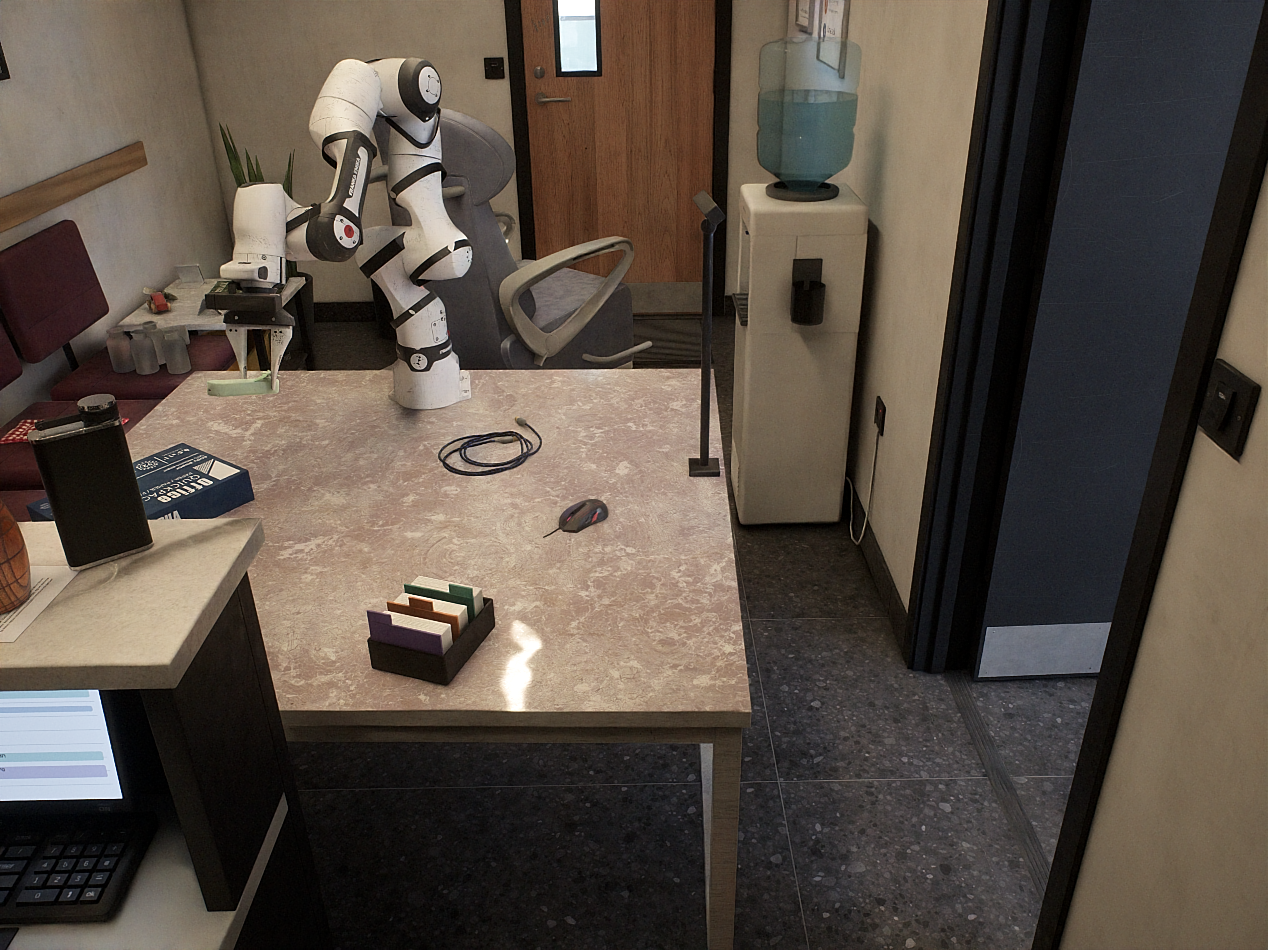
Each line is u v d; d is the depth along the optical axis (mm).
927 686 2501
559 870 2021
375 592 1621
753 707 2442
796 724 2387
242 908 1069
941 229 2257
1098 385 2148
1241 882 1168
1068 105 1899
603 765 2277
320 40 4404
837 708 2435
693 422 2176
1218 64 1858
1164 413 1295
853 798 2179
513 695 1394
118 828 1128
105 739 1065
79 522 1004
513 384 2378
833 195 2788
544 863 2037
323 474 1986
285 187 4372
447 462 2024
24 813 1097
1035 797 2175
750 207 2749
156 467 1885
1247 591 1147
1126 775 1440
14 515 2397
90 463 991
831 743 2329
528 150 4627
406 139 2077
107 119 3678
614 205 4749
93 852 1093
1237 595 1166
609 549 1726
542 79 4489
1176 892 1311
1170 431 1281
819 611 2787
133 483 1024
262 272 1749
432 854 2061
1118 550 2345
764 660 2601
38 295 3075
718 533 1768
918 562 2442
